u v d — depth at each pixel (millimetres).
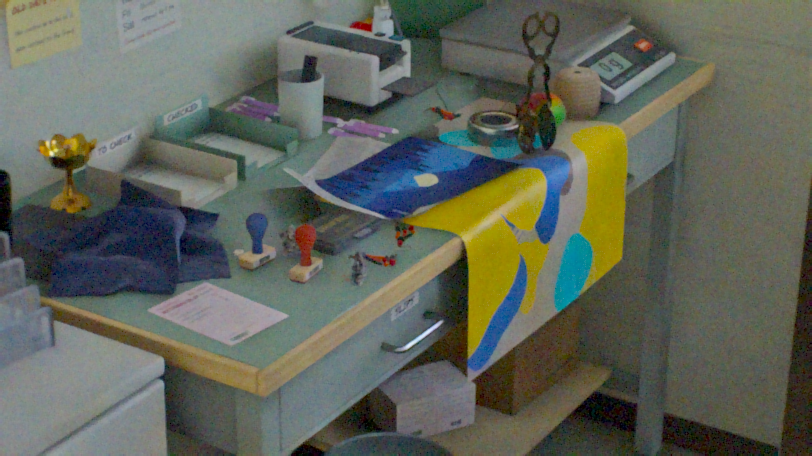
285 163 2708
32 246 2421
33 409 2037
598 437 3527
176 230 2384
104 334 2243
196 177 2642
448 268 2527
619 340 3492
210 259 2385
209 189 2602
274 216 2530
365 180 2645
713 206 3274
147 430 2157
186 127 2770
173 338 2196
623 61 3004
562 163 2710
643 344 3355
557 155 2735
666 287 3286
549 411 3267
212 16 2887
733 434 3418
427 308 2500
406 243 2452
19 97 2544
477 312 2530
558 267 2727
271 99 2958
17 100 2542
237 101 2948
